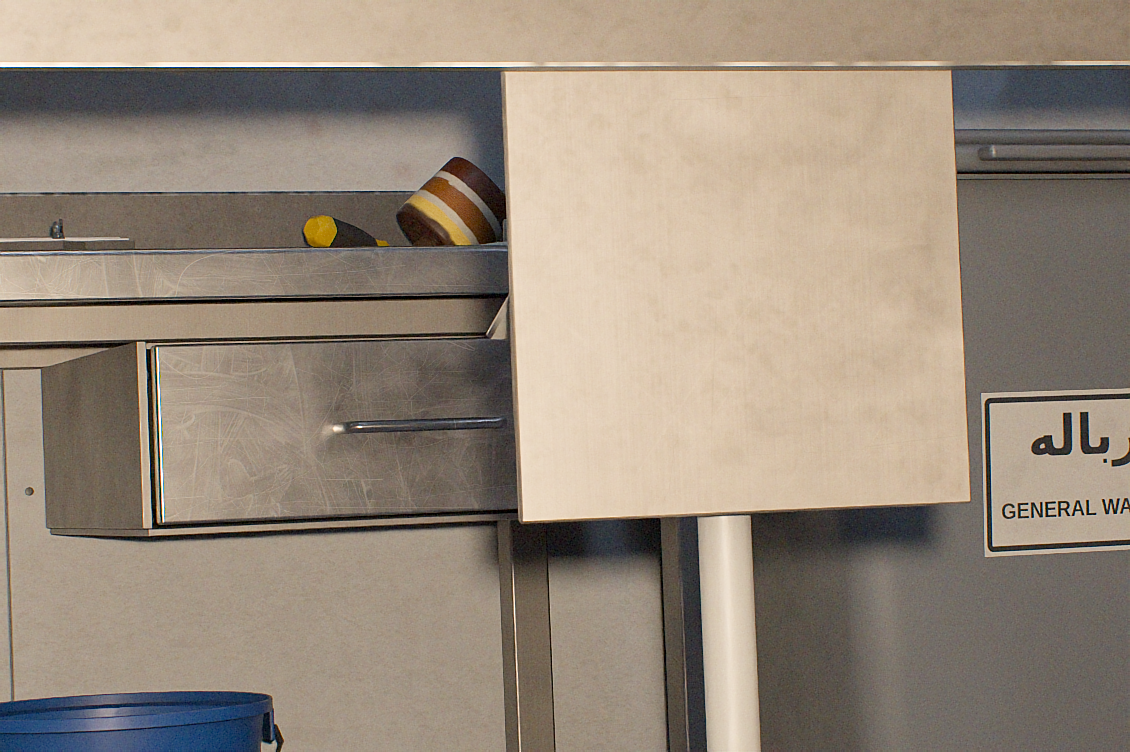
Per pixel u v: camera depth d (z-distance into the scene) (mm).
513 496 2422
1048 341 2526
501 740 2957
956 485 1066
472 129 2976
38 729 2424
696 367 1041
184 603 2853
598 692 2995
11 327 2307
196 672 2854
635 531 3017
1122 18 1089
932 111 1070
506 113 1027
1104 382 2545
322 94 2924
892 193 1064
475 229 2707
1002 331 2510
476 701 2950
